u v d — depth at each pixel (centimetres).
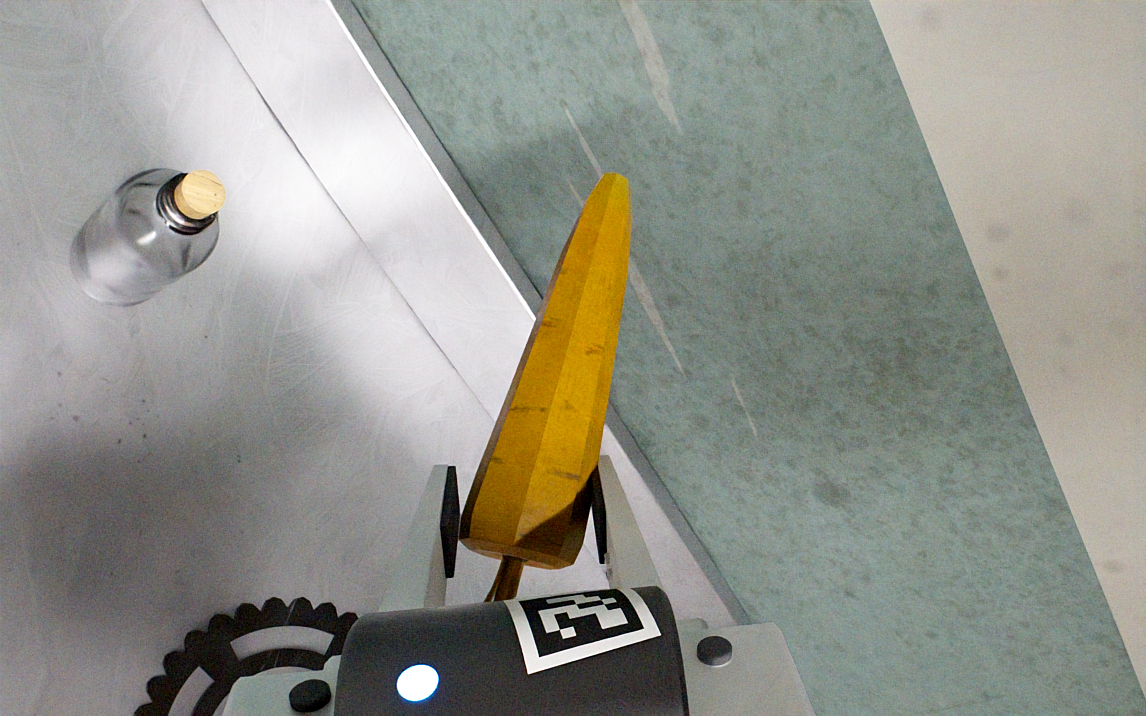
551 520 23.8
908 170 32.0
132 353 37.3
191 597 38.2
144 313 37.8
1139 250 30.2
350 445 44.5
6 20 34.3
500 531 23.5
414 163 40.7
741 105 33.3
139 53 38.1
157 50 38.7
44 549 33.9
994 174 30.7
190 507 38.6
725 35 31.9
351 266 45.4
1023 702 47.8
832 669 54.0
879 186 32.8
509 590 24.2
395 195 42.6
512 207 41.8
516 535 23.4
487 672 12.2
